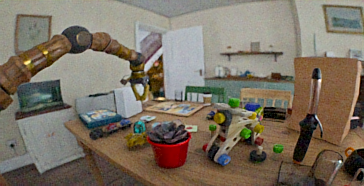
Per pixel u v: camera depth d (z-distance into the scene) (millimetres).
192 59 2781
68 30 300
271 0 1788
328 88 372
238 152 432
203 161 404
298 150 307
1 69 178
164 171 365
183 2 2204
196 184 307
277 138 485
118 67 2179
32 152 1012
